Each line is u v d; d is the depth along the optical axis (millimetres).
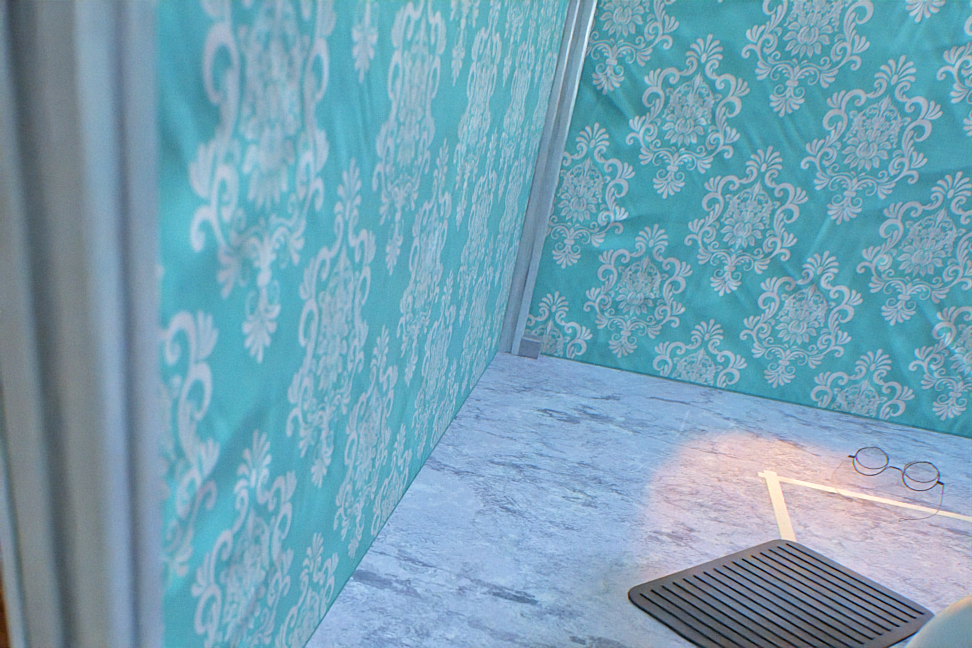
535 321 1237
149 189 198
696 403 1138
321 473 511
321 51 348
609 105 1081
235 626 431
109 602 234
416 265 609
